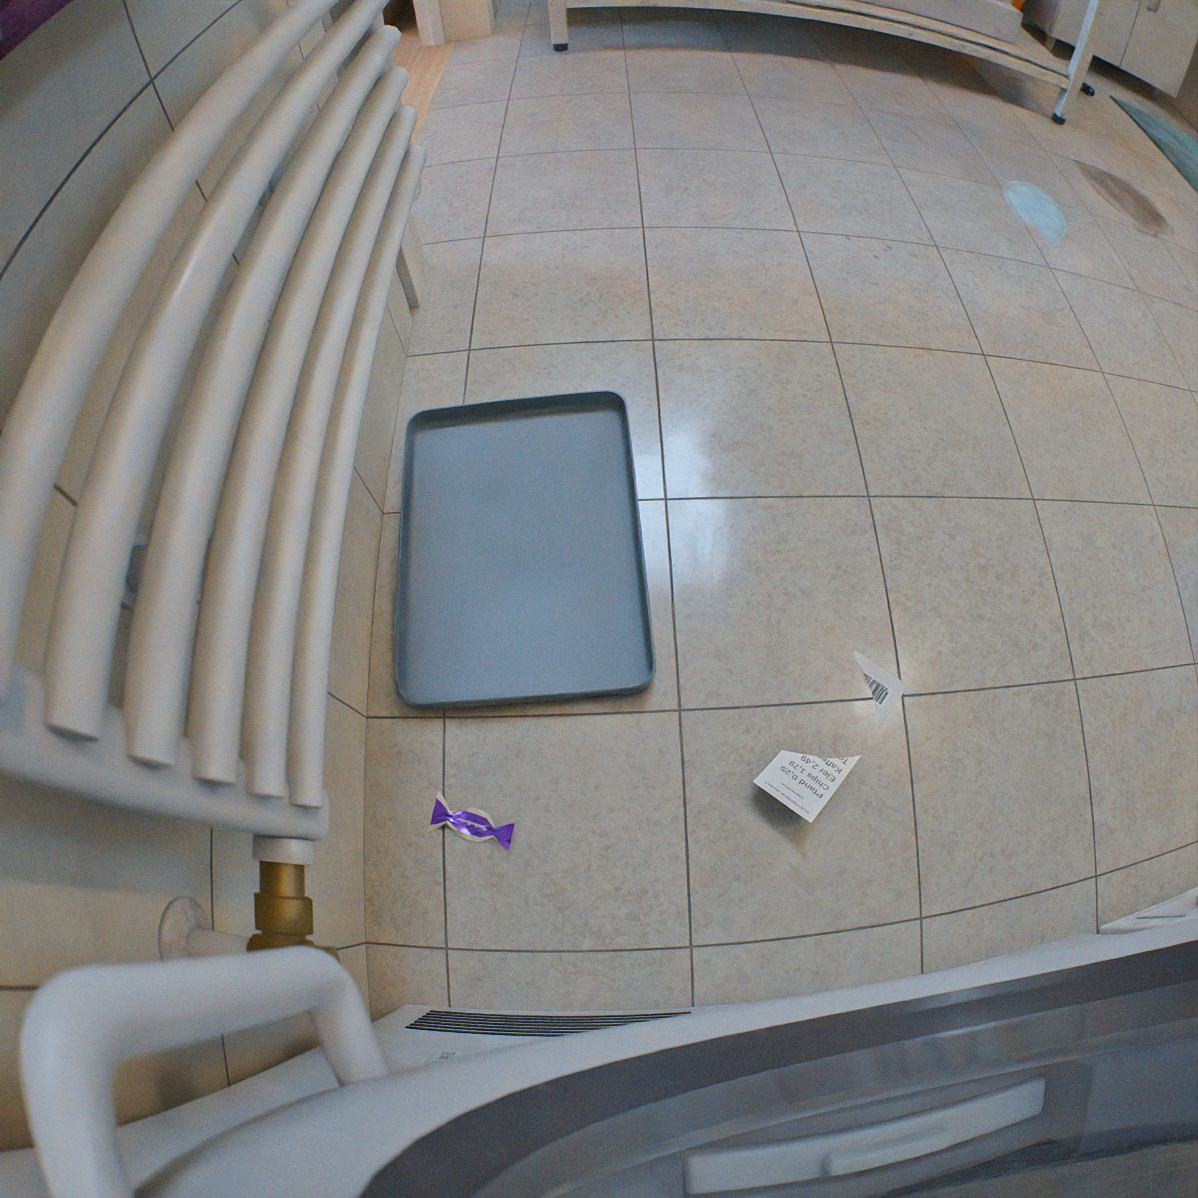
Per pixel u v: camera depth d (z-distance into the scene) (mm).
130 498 164
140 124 213
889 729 597
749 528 665
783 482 682
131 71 185
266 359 269
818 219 827
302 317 282
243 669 234
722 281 779
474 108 947
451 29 1043
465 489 679
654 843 568
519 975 529
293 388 275
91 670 146
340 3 296
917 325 761
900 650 622
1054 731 591
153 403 173
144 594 188
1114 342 771
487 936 540
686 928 543
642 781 586
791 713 604
